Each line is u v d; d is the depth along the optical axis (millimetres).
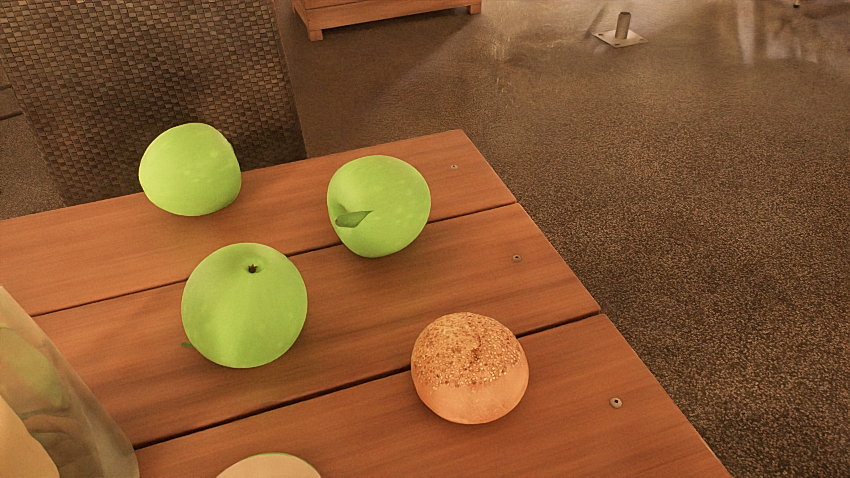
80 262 470
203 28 870
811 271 1475
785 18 2799
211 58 892
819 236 1576
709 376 1242
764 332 1329
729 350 1293
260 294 341
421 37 2775
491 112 2178
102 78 864
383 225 414
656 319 1370
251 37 894
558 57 2541
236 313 337
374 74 2472
